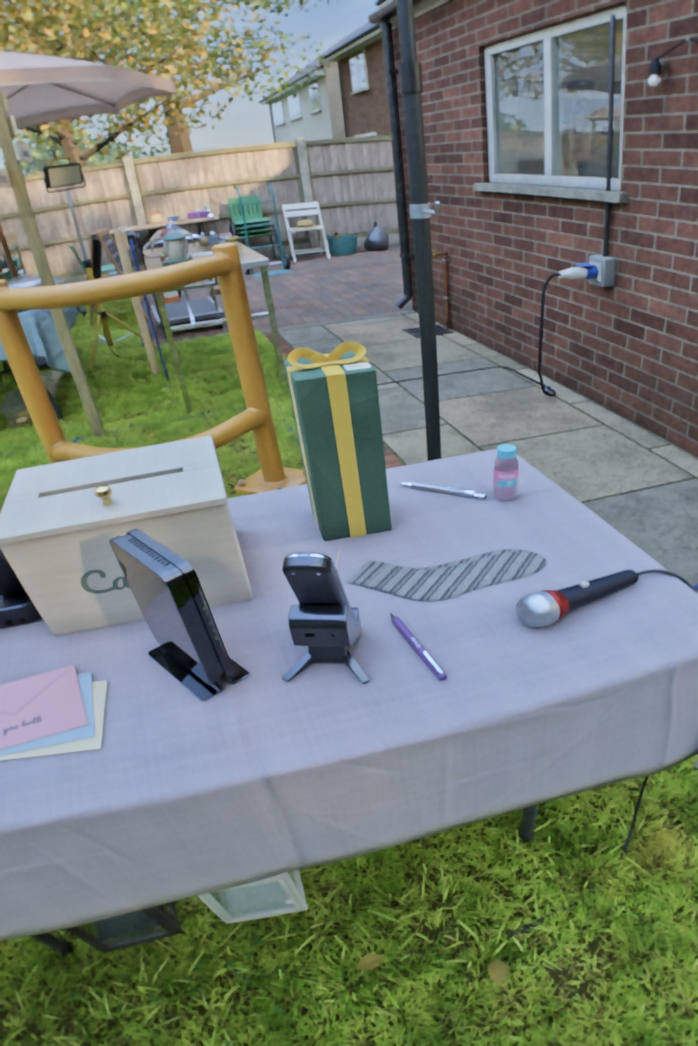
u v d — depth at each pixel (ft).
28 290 5.860
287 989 3.191
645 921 3.365
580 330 10.067
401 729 2.192
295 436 9.745
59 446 7.267
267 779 2.059
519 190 9.975
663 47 6.282
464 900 3.646
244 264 9.751
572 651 2.460
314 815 2.243
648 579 2.806
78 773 2.074
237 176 24.258
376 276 21.185
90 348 15.713
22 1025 2.976
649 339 8.606
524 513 3.352
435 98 11.563
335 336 14.785
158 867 2.171
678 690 2.454
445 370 12.126
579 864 3.730
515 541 3.139
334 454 2.945
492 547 3.110
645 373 8.934
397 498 3.576
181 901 3.713
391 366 12.530
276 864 2.374
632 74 6.890
